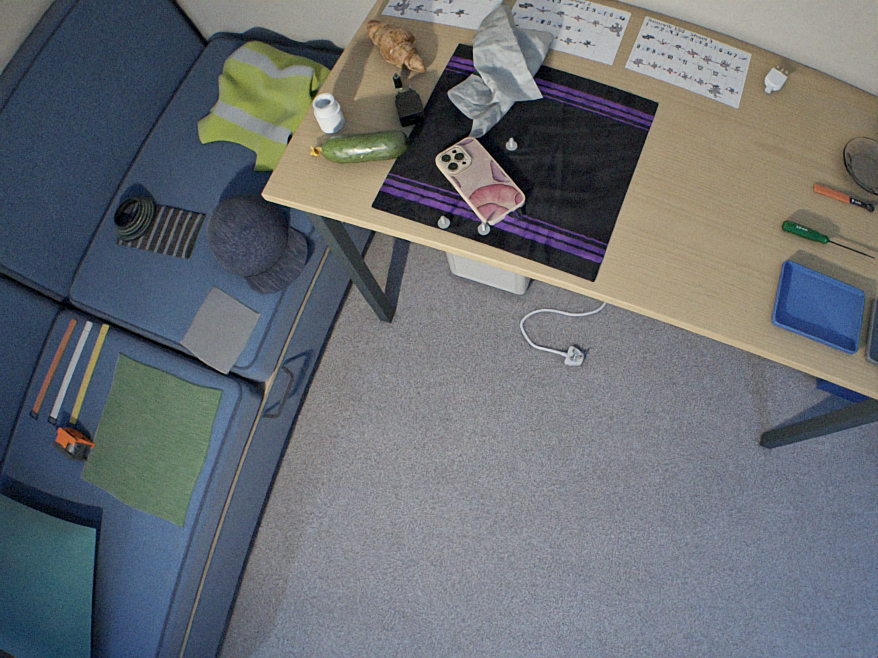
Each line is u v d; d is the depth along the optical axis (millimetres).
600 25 968
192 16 1341
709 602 1480
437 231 873
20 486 1091
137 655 1023
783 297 856
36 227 1114
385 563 1493
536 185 890
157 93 1330
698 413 1589
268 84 1267
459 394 1592
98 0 1041
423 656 1441
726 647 1453
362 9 1201
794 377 1615
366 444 1559
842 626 1461
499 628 1462
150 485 1103
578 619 1469
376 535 1508
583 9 977
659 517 1529
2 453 1155
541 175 894
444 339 1624
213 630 1287
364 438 1563
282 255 1210
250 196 1158
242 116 1279
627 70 946
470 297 1651
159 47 1273
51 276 1197
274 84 1269
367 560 1494
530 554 1505
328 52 1346
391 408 1581
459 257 1506
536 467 1554
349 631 1451
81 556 968
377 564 1492
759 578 1493
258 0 1234
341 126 909
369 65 943
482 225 849
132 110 1274
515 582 1488
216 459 1125
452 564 1496
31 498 1086
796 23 882
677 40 965
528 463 1555
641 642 1456
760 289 861
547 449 1564
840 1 797
